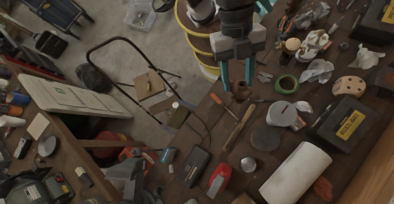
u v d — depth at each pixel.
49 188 0.856
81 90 1.715
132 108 2.050
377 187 0.490
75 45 2.627
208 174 0.732
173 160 0.787
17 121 1.103
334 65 0.718
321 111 0.685
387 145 0.557
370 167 0.561
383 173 0.503
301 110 0.701
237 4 0.259
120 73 2.244
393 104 0.631
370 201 0.481
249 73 0.383
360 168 0.599
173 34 2.190
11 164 1.079
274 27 0.834
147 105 2.007
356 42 0.720
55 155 1.008
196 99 1.866
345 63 0.709
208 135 0.776
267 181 0.627
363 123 0.556
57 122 1.158
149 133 1.903
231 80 0.425
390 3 0.647
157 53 2.175
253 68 0.374
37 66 1.970
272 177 0.617
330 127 0.577
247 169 0.591
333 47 0.739
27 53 1.972
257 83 0.782
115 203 0.613
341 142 0.558
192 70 1.976
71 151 0.986
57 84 1.504
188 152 0.779
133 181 0.693
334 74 0.709
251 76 0.389
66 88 1.544
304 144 0.608
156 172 0.793
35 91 1.214
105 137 1.622
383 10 0.646
